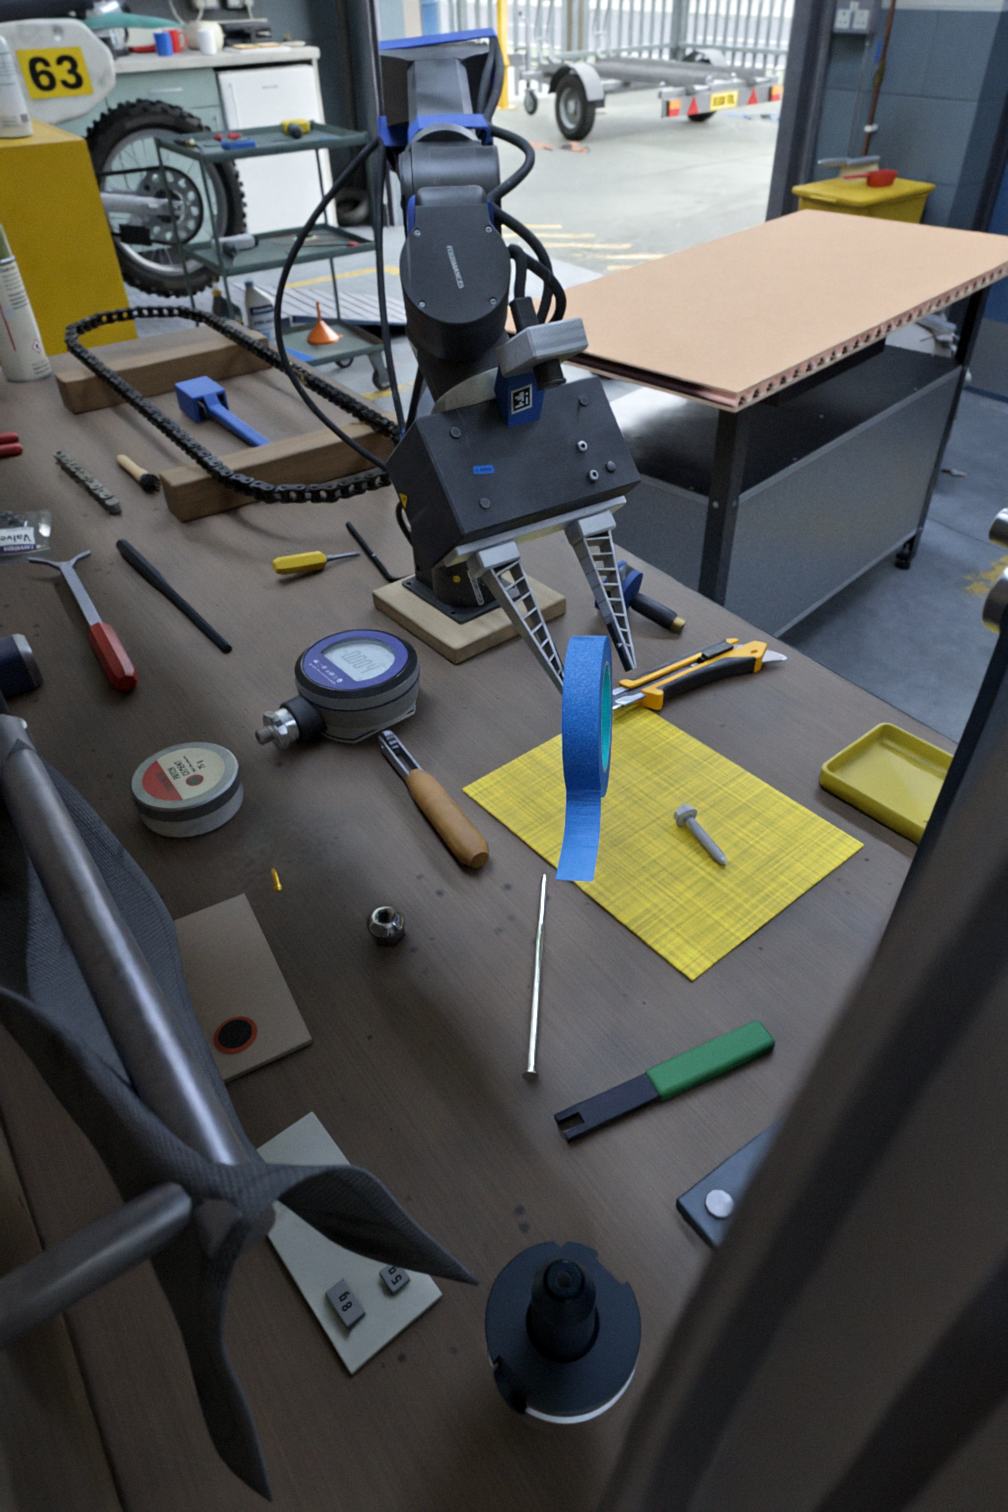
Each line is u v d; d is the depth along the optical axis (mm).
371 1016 574
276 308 804
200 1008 577
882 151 3337
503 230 5841
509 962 602
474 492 536
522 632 571
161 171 3313
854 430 2020
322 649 782
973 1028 67
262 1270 466
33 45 3208
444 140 584
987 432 3345
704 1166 500
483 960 604
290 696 822
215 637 881
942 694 2210
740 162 7338
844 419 2057
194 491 1062
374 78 5476
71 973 327
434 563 574
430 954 608
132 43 5163
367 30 5359
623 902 635
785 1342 87
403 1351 438
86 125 4757
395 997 584
